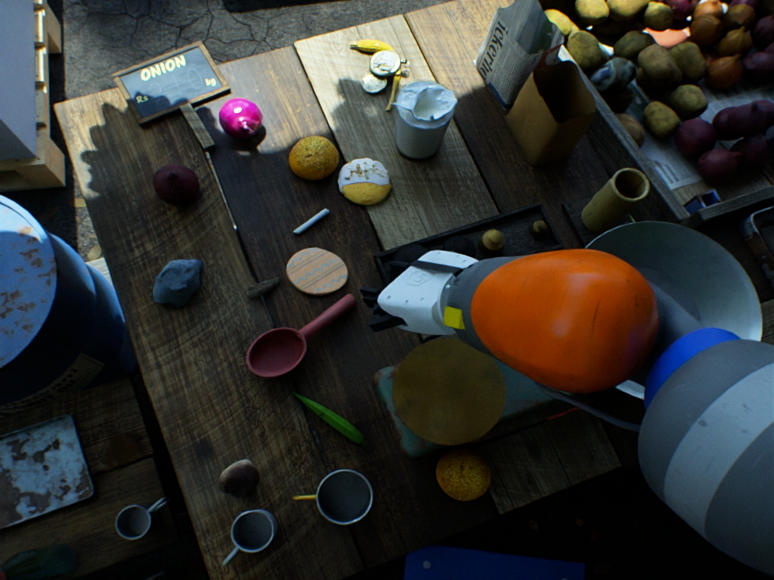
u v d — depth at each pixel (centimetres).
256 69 109.7
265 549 90.1
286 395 95.9
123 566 163.0
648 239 87.4
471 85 111.9
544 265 55.3
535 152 104.8
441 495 93.8
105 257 99.3
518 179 107.9
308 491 92.6
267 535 90.3
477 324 61.5
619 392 88.6
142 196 102.3
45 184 185.1
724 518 39.9
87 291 118.3
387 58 109.7
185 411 94.2
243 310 98.7
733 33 122.9
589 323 50.8
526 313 54.6
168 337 96.8
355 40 112.6
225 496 91.6
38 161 174.2
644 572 171.8
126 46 201.2
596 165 109.7
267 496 92.0
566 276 52.6
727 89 123.5
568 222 106.5
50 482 110.5
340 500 92.2
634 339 51.7
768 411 39.5
